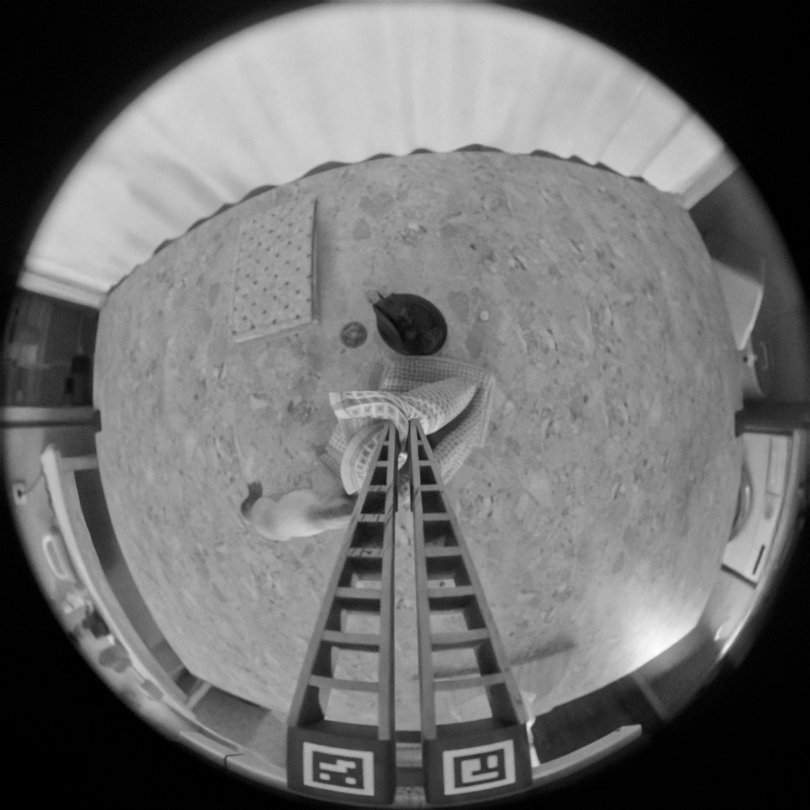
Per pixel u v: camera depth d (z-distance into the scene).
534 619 0.341
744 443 0.459
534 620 0.341
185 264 0.389
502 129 0.299
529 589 0.343
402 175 0.362
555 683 0.315
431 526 0.081
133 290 0.403
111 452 0.404
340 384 0.363
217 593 0.378
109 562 0.617
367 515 0.081
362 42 0.108
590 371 0.342
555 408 0.345
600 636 0.329
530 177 0.348
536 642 0.339
